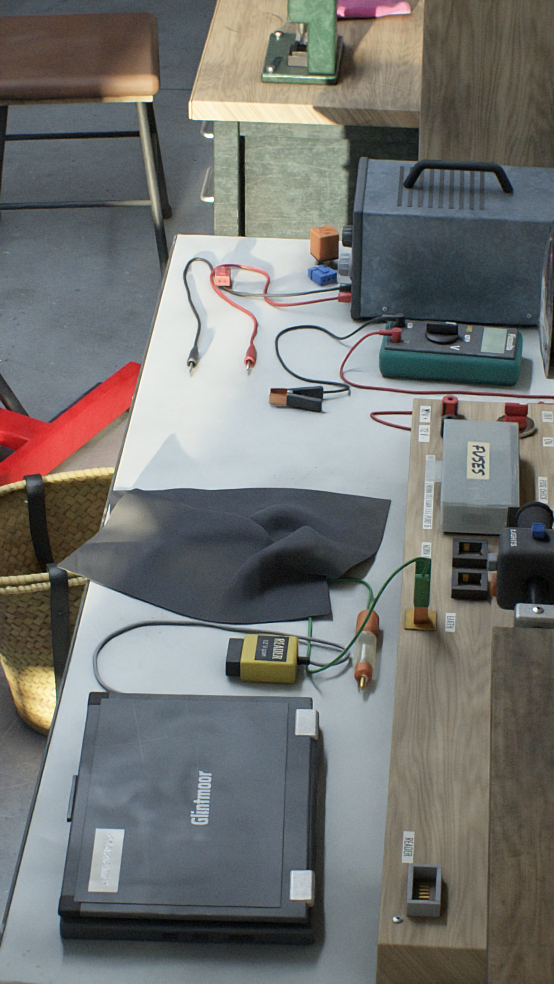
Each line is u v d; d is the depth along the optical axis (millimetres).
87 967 1962
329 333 2853
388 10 4024
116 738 2163
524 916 1418
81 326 4705
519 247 2810
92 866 2018
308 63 3774
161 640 2344
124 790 2102
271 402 2715
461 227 2803
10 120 5536
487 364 2740
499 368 2739
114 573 2436
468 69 2955
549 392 2747
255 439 2657
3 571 3658
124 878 2006
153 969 1961
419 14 4052
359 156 3837
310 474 2597
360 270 2842
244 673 2282
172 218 5104
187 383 2758
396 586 2423
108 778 2116
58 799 2142
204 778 2117
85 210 5136
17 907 2022
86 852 2033
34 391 4495
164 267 4757
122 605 2393
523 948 1395
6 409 4440
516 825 1488
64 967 1962
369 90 3772
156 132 4975
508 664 1628
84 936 1986
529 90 2963
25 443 4193
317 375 2775
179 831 2057
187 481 2584
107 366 4574
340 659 2303
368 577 2436
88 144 5422
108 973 1956
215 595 2404
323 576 2434
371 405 2719
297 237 3923
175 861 2025
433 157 3024
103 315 4743
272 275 2982
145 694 2219
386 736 2221
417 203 2823
